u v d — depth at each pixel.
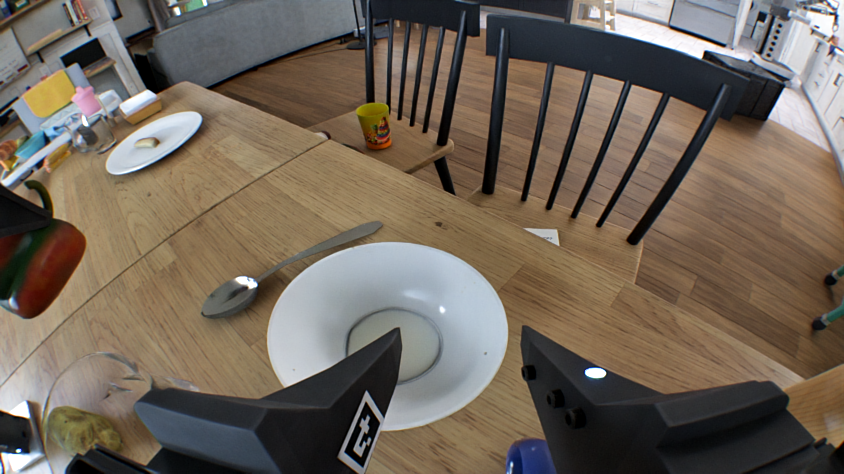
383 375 0.096
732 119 1.880
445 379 0.228
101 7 1.409
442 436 0.215
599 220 0.685
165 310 0.294
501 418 0.222
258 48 2.551
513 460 0.179
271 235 0.357
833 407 0.065
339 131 0.999
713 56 1.775
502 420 0.221
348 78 2.341
